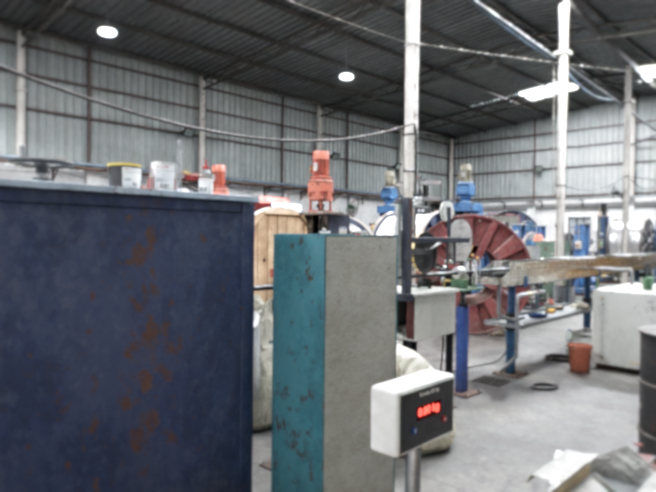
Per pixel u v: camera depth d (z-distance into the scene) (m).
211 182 2.549
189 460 2.248
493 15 8.878
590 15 12.230
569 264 5.935
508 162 22.808
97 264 1.962
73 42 12.569
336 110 17.955
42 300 1.832
